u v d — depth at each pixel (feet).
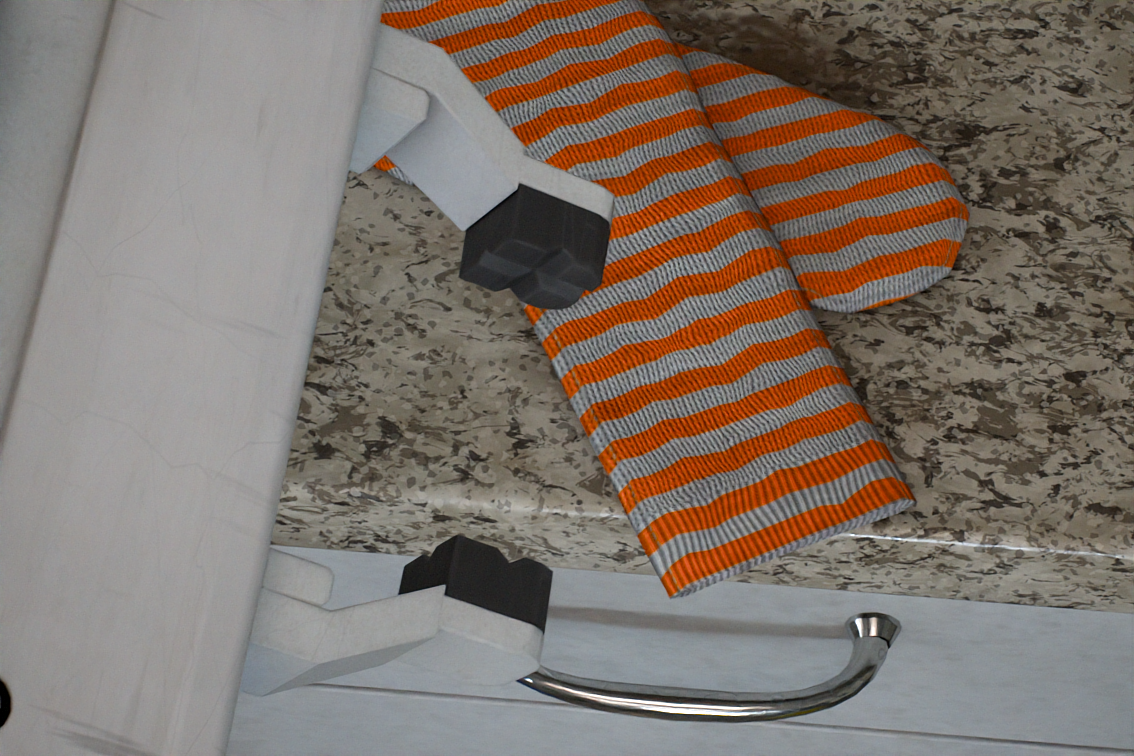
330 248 1.324
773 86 3.015
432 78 1.404
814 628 3.151
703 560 2.714
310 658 1.274
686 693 3.066
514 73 2.981
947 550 2.765
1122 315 2.900
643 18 3.026
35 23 1.289
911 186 2.951
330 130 1.337
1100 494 2.783
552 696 3.080
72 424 1.228
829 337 2.879
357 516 2.801
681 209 2.897
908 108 3.043
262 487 1.263
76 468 1.222
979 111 3.042
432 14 3.027
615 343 2.830
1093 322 2.895
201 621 1.226
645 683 3.291
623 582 3.100
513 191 1.416
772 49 3.080
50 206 1.264
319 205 1.322
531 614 1.343
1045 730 3.308
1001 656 3.169
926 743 3.359
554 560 2.841
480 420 2.817
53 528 1.208
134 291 1.261
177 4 1.318
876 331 2.884
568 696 3.072
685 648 3.213
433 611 1.317
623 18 3.028
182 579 1.228
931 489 2.783
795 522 2.730
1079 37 3.101
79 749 1.183
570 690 3.071
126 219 1.271
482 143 1.410
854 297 2.881
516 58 2.994
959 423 2.825
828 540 2.767
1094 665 3.169
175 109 1.300
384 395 2.831
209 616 1.229
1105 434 2.821
